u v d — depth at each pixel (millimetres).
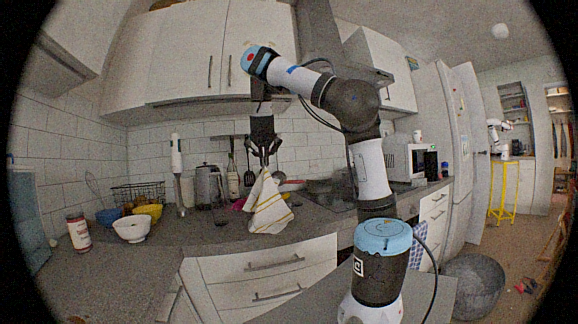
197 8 599
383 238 178
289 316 242
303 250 525
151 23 525
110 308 81
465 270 556
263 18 728
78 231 169
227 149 991
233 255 451
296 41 1145
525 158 764
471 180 989
